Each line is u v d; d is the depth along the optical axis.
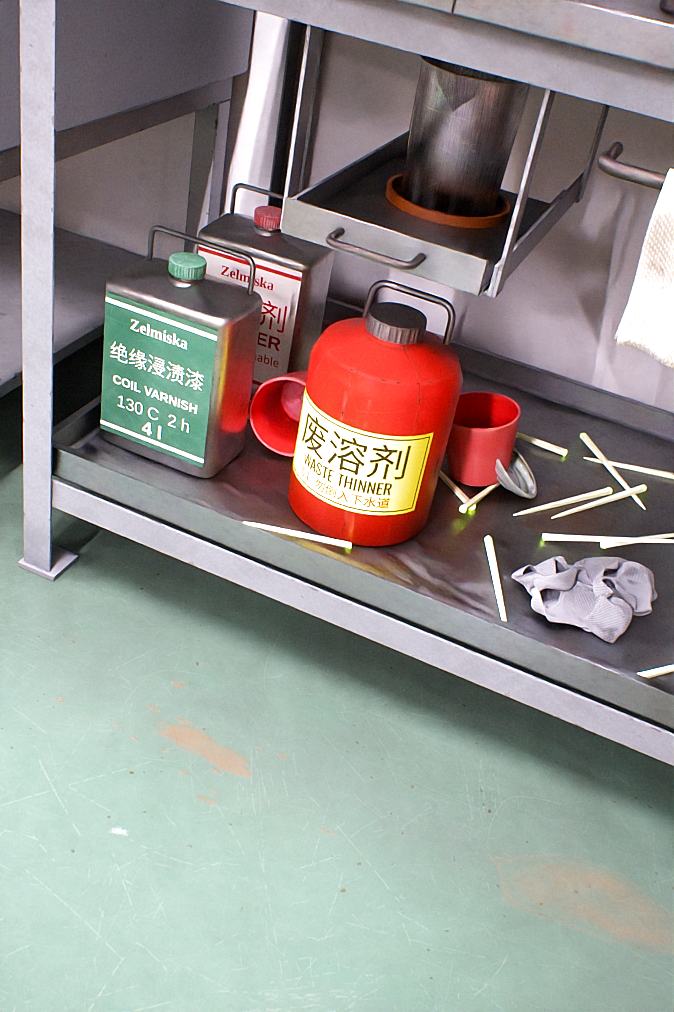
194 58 1.495
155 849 1.075
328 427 1.212
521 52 0.854
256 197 1.769
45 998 0.933
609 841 1.178
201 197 1.728
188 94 1.544
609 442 1.597
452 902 1.081
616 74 0.834
